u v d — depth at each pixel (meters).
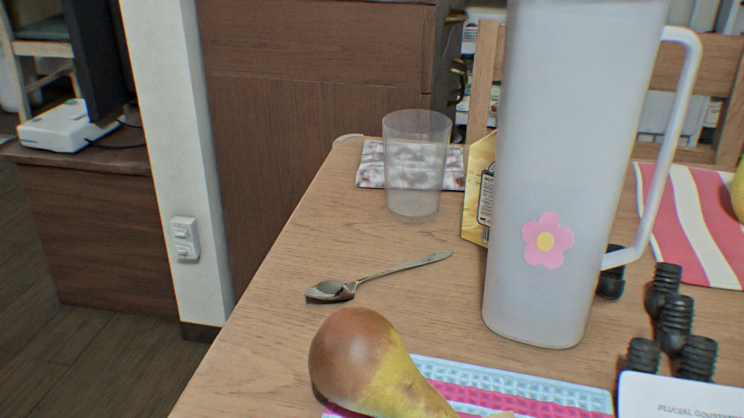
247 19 1.117
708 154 0.940
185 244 1.317
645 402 0.412
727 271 0.561
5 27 2.442
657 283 0.505
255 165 1.270
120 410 1.312
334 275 0.561
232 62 1.165
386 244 0.607
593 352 0.472
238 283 1.445
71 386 1.372
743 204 0.616
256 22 1.116
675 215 0.651
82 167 1.371
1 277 1.735
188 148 1.225
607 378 0.448
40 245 1.881
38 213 1.484
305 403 0.428
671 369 0.456
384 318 0.412
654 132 2.222
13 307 1.618
